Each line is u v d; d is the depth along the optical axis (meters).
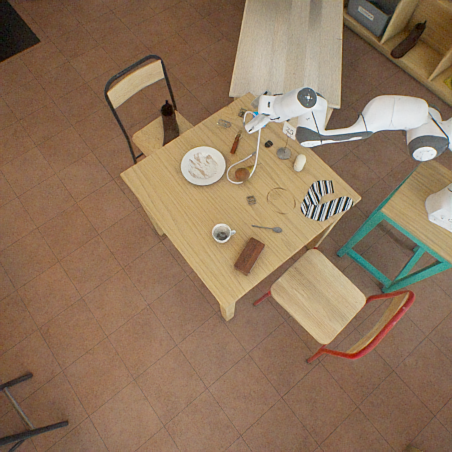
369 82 2.764
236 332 2.052
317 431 1.862
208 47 2.906
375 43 2.875
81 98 2.705
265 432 1.861
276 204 1.538
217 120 1.708
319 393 1.931
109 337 2.042
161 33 2.966
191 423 1.876
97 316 2.087
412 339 2.037
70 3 3.105
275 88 2.150
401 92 2.726
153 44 2.919
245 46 2.282
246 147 1.649
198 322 2.074
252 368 1.979
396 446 1.836
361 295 1.681
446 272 2.187
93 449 1.832
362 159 2.497
